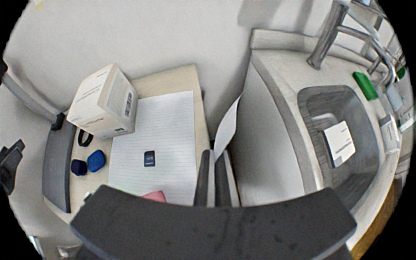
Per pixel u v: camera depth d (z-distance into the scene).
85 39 0.171
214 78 0.409
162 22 0.212
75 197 0.178
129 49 0.250
